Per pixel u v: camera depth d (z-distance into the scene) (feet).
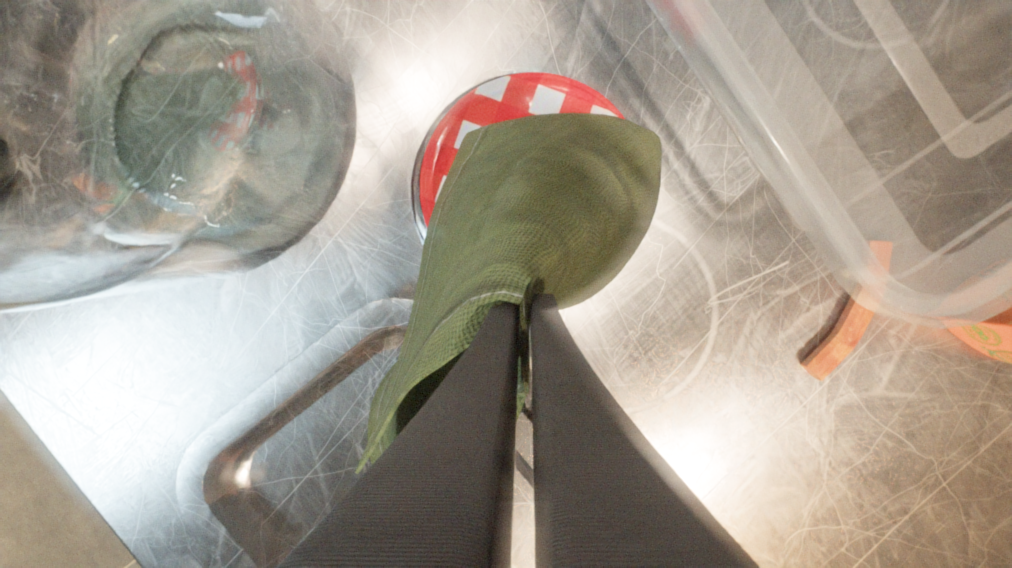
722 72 1.016
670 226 1.033
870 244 1.006
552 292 0.373
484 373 0.200
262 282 1.038
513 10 1.009
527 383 0.297
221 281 1.038
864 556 1.072
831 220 1.033
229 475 1.043
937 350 1.048
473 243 0.409
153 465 1.059
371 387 1.047
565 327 0.258
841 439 1.058
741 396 1.053
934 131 1.023
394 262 1.036
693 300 1.041
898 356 1.048
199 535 0.993
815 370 1.015
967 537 1.070
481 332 0.252
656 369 1.049
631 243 0.619
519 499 1.060
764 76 1.016
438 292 0.439
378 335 1.021
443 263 0.474
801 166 1.026
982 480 1.063
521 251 0.334
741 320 1.044
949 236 1.035
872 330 1.045
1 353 1.046
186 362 1.047
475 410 0.169
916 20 1.011
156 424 1.055
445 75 1.016
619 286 1.040
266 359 1.047
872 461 1.061
